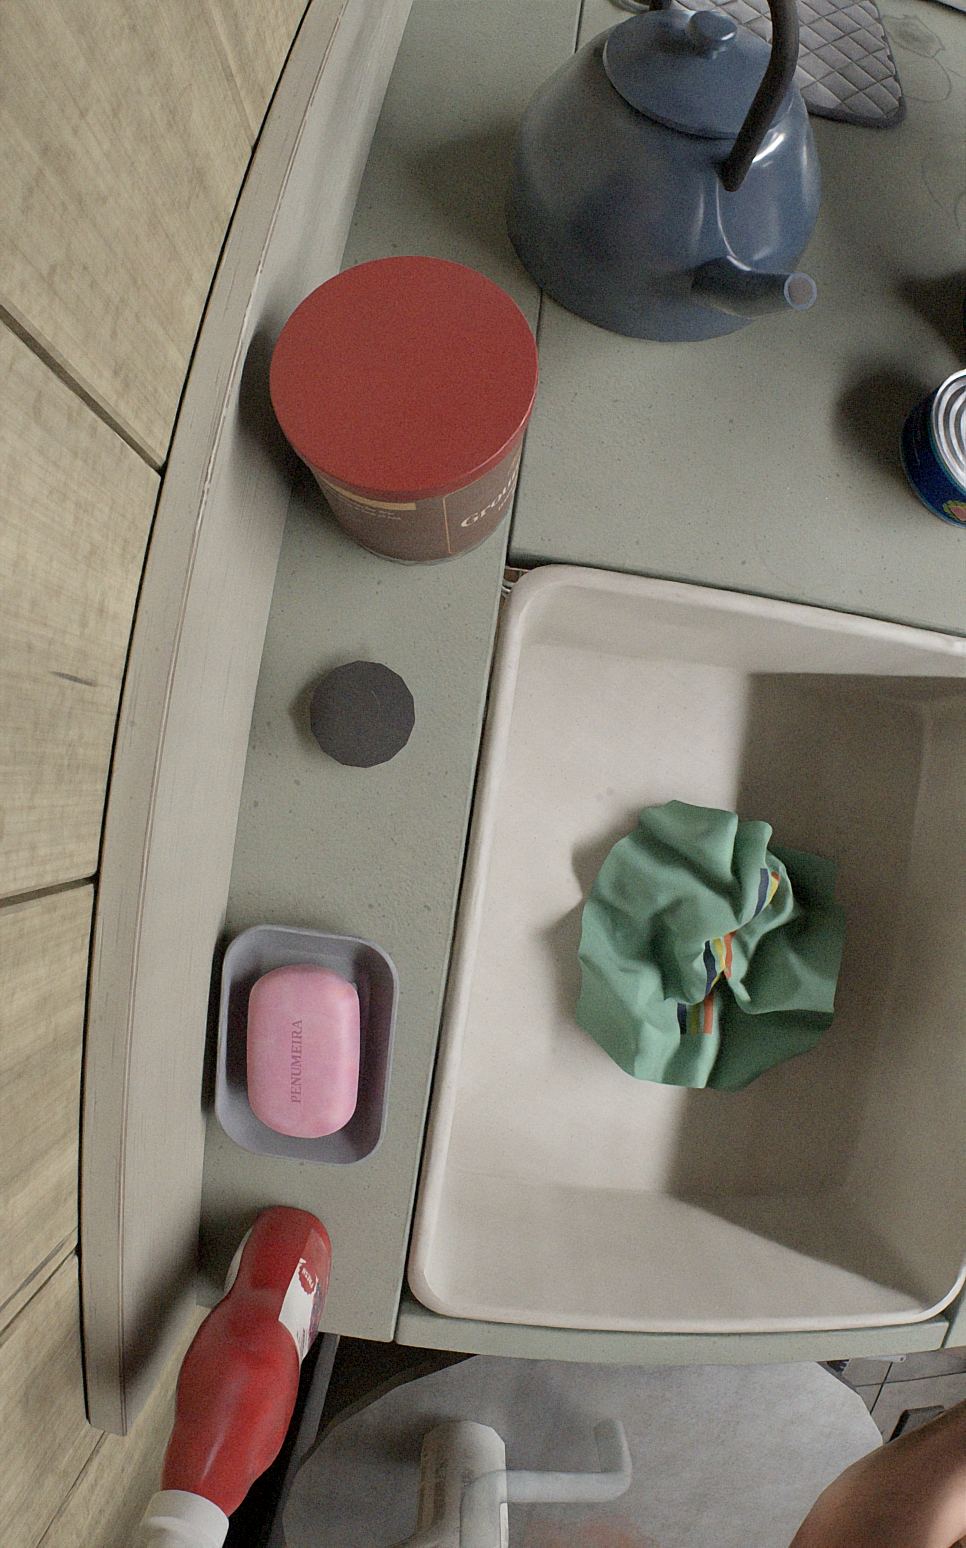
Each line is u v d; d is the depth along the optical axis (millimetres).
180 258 272
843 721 579
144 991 302
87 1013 296
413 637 417
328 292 299
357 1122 399
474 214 427
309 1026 369
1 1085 230
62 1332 269
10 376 189
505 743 415
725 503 419
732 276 334
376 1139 383
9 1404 217
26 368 195
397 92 432
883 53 423
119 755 295
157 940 312
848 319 423
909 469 411
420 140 430
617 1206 538
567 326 424
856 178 428
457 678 415
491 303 298
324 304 299
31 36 144
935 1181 451
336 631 417
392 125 431
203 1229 403
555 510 419
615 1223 512
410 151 430
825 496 419
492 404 296
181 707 310
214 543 318
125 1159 290
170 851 318
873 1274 444
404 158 430
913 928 557
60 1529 238
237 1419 246
